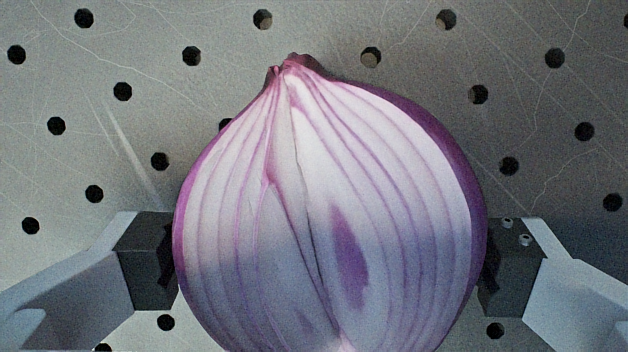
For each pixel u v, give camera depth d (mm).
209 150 84
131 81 133
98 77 133
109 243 89
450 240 78
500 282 90
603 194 133
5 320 70
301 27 129
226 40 130
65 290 79
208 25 130
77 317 83
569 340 84
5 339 66
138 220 97
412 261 84
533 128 131
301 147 95
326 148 91
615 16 126
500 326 144
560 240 136
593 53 127
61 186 138
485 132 132
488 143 132
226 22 129
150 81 133
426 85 130
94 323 87
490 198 135
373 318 91
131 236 92
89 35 131
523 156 132
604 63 128
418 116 81
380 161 85
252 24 129
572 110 130
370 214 87
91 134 136
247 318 85
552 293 85
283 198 92
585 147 131
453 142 84
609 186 133
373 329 91
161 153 143
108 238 91
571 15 126
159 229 94
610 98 129
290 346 90
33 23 131
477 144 132
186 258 78
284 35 129
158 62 132
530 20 127
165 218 98
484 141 132
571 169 133
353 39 129
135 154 136
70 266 82
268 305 87
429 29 128
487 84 130
